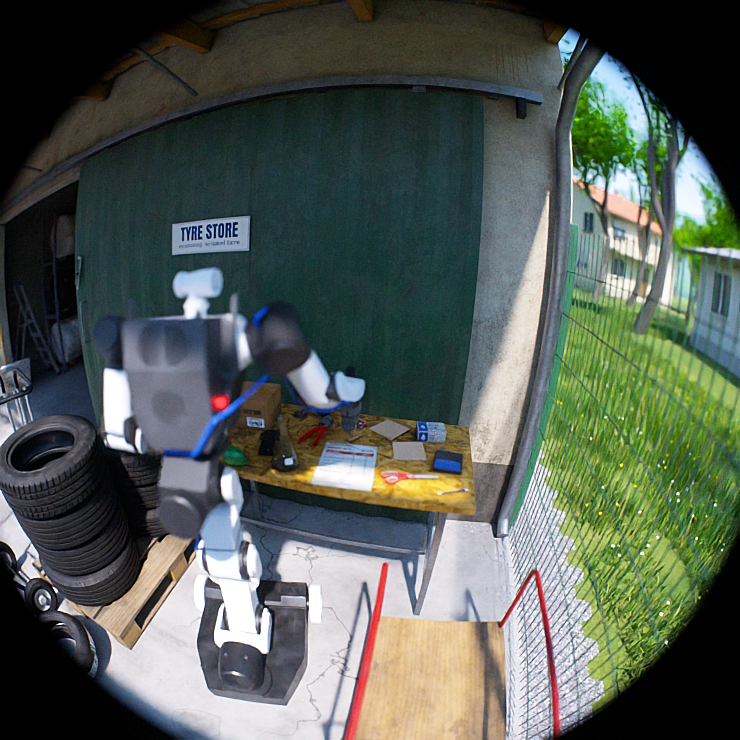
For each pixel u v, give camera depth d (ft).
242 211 5.555
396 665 3.575
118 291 6.567
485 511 6.982
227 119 4.952
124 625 3.481
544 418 5.669
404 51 4.259
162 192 5.637
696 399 13.446
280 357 2.617
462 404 6.296
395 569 5.947
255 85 4.864
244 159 5.212
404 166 4.881
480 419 6.326
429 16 3.823
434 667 3.518
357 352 6.054
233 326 2.473
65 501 3.174
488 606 5.054
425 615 4.973
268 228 5.562
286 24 4.227
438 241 5.182
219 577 3.344
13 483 2.637
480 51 3.994
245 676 2.849
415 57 4.281
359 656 4.217
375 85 4.475
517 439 6.321
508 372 5.944
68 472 3.234
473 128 4.412
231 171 5.286
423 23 3.921
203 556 3.294
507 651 4.124
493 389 6.097
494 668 3.388
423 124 4.552
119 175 5.619
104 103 5.183
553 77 3.887
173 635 3.996
